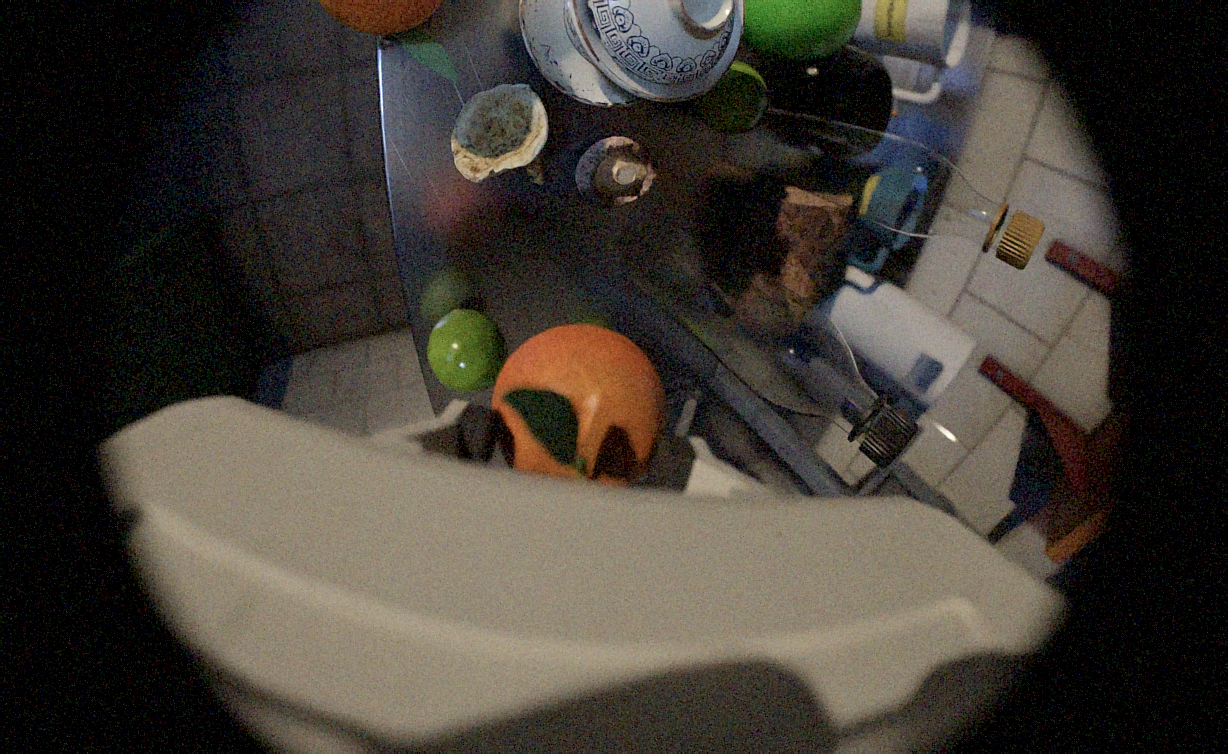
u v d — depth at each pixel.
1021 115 0.240
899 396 0.501
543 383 0.110
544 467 0.112
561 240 0.259
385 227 0.897
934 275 0.412
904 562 0.053
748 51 0.226
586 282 0.292
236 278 0.714
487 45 0.157
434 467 0.062
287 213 0.719
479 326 0.219
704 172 0.281
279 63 0.508
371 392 0.859
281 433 0.055
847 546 0.058
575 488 0.067
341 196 0.781
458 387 0.218
